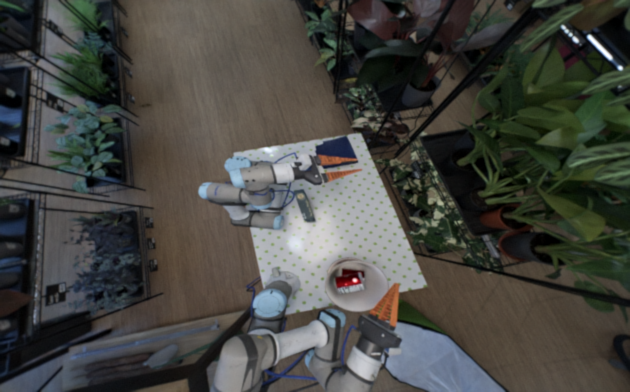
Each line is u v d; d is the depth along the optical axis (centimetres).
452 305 142.1
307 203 62.0
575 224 38.3
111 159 140.5
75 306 120.6
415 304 142.3
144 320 140.0
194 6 229.4
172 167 172.8
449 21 76.4
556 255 67.4
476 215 90.9
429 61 205.4
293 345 37.5
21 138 101.9
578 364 132.0
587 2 35.0
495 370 131.2
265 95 193.9
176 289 145.5
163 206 163.1
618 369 131.2
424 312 140.9
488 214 84.3
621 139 57.6
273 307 52.5
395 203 163.2
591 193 65.6
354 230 78.3
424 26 70.1
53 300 89.2
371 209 80.7
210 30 218.6
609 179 33.4
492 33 76.3
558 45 211.0
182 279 147.4
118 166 158.8
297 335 39.5
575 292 53.9
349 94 154.9
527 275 147.5
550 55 62.7
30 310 85.8
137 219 147.1
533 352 134.0
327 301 71.3
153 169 172.3
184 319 140.1
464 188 94.5
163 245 154.3
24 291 83.3
